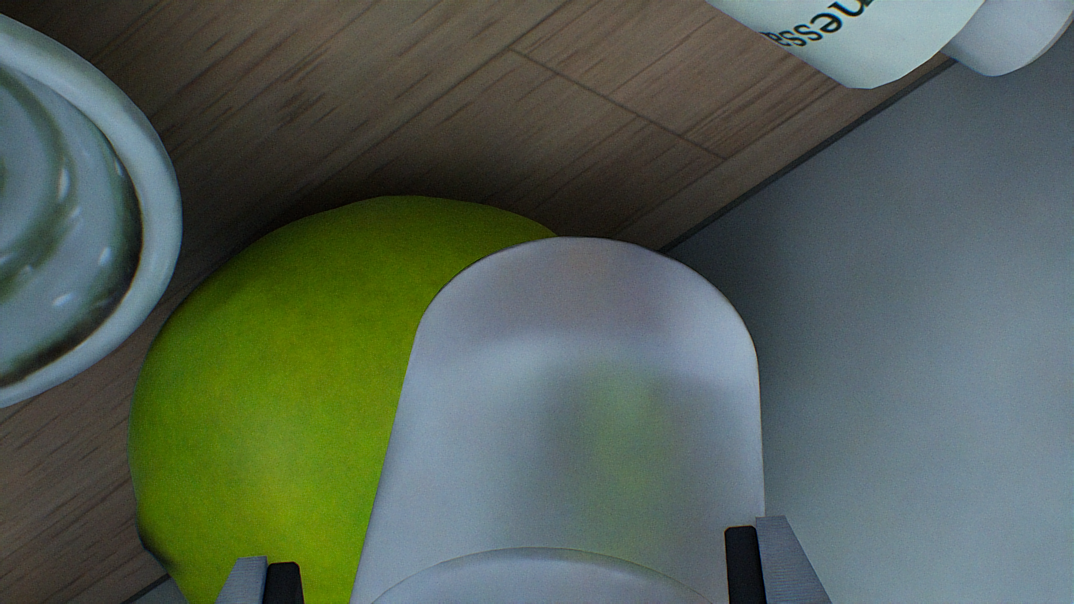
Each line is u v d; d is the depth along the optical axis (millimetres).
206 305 393
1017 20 340
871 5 326
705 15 394
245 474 380
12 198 398
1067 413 369
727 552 184
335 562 380
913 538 381
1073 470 365
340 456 376
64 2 380
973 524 374
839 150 416
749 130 416
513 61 398
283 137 408
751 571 181
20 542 493
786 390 408
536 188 423
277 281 388
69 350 406
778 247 419
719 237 429
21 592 507
